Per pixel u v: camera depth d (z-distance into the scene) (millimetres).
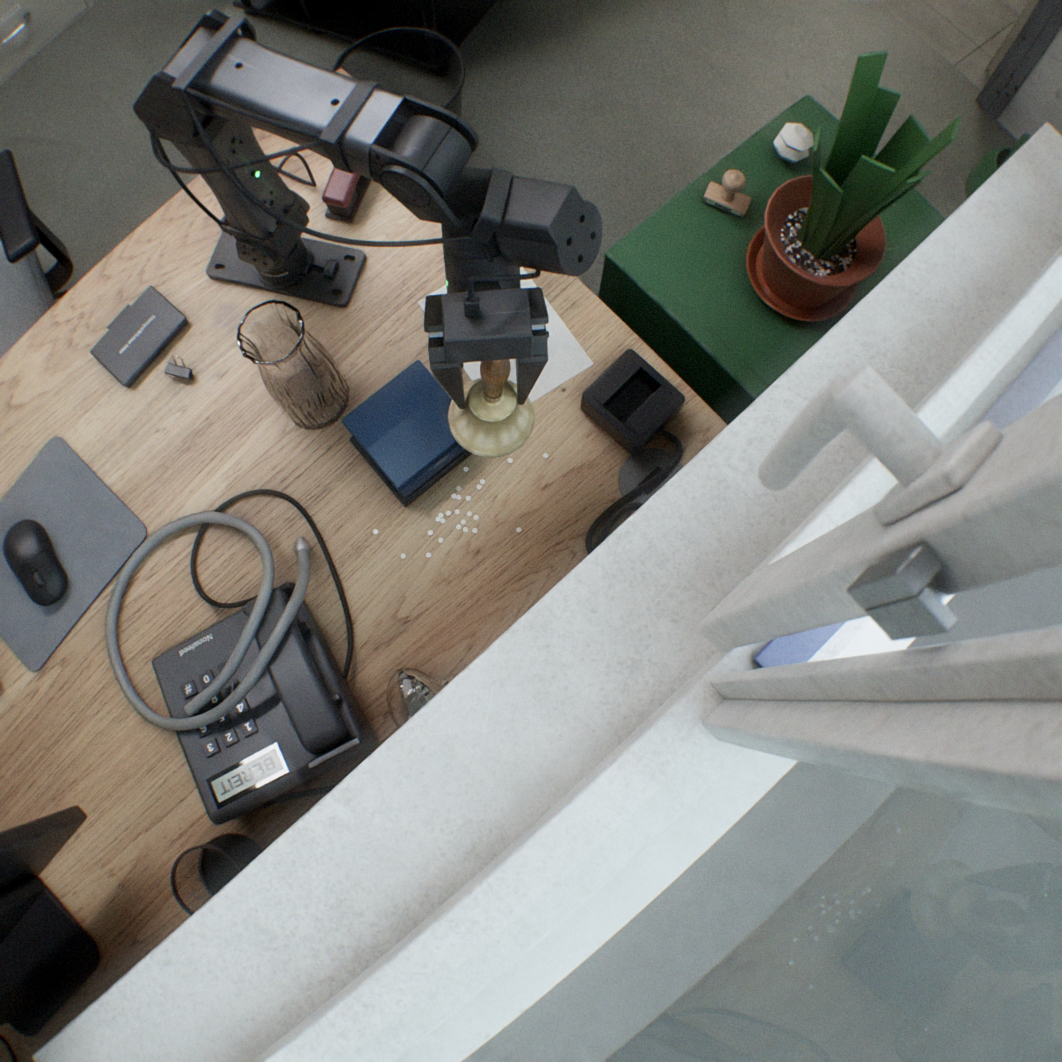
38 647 1012
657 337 1314
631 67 1946
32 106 1955
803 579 421
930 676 295
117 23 1993
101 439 1054
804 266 1120
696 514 768
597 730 742
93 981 954
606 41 1958
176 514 1040
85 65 1971
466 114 1924
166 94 648
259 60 641
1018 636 238
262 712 952
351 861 725
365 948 714
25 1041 936
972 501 246
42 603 1001
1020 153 828
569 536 1036
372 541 1035
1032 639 227
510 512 1040
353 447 1052
